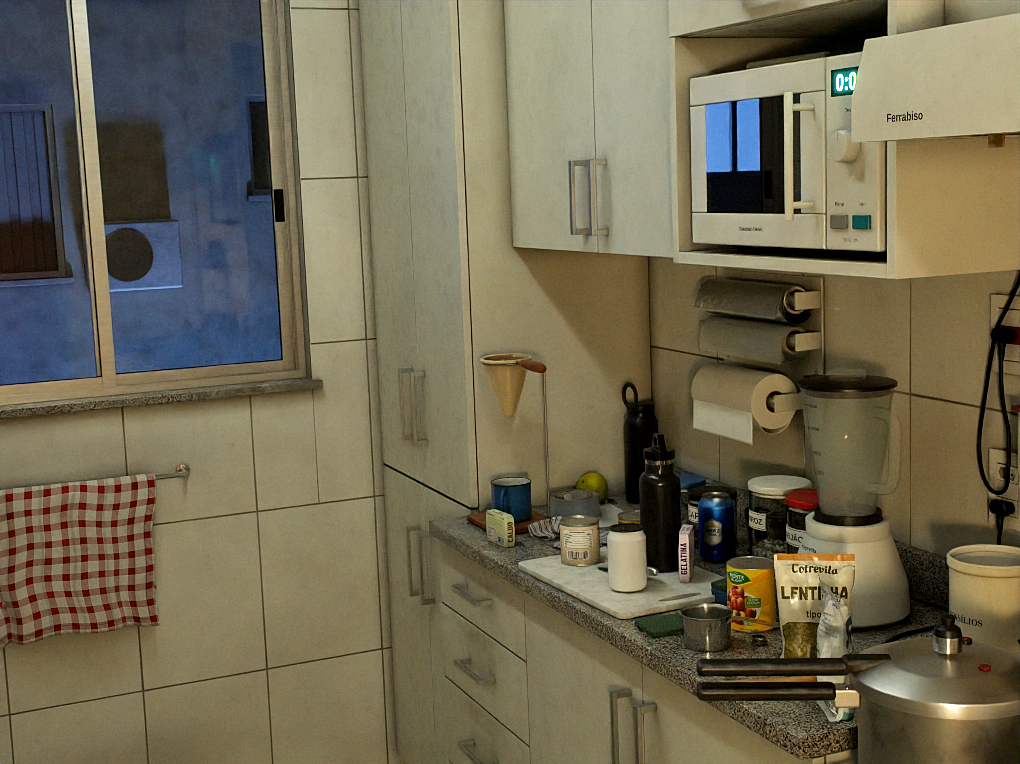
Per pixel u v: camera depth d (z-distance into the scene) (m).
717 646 2.130
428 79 3.063
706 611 2.196
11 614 3.247
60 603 3.267
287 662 3.577
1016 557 2.044
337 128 3.473
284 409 3.500
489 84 2.970
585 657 2.408
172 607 3.444
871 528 2.201
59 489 3.244
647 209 2.479
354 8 3.458
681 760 2.130
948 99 1.546
